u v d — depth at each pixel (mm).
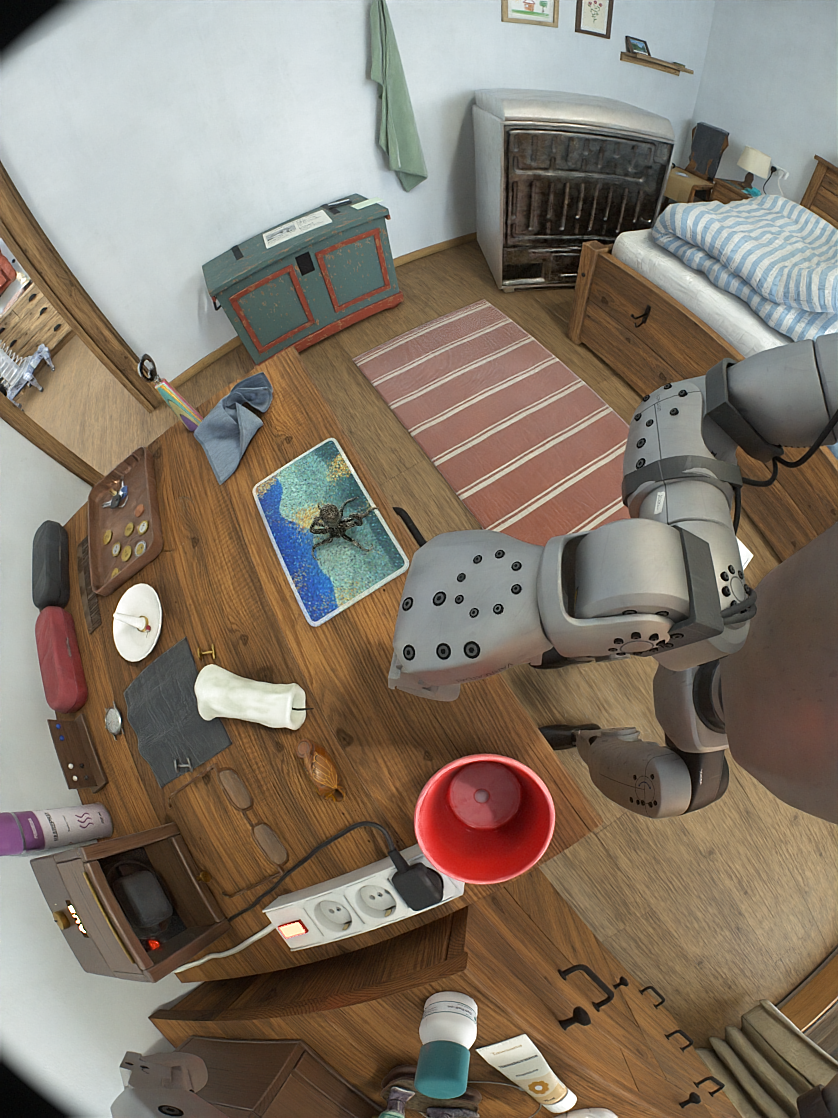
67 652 360
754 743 227
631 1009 410
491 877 239
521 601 181
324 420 494
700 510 190
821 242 820
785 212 880
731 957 696
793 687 186
